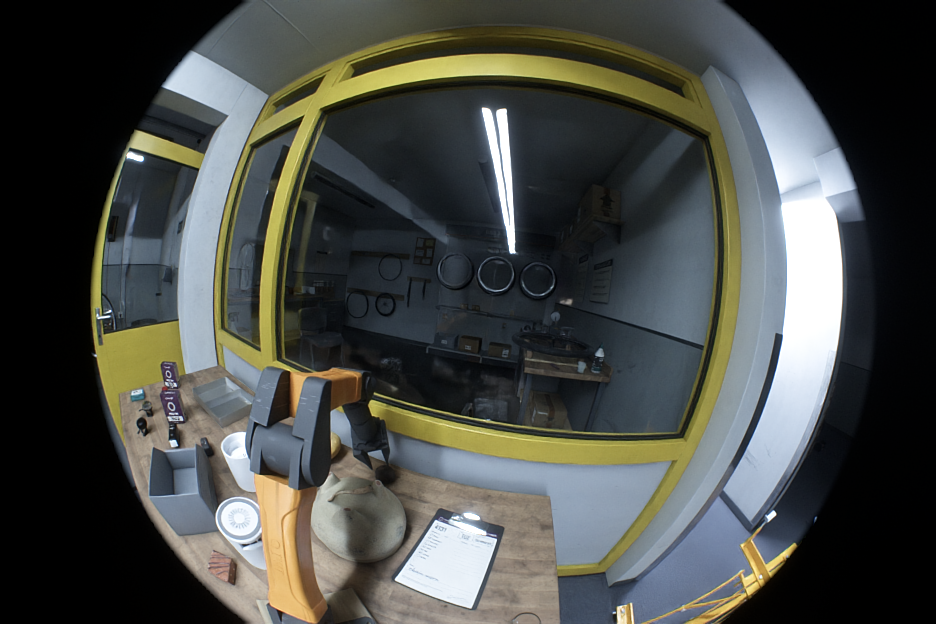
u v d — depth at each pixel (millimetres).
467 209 3759
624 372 1308
